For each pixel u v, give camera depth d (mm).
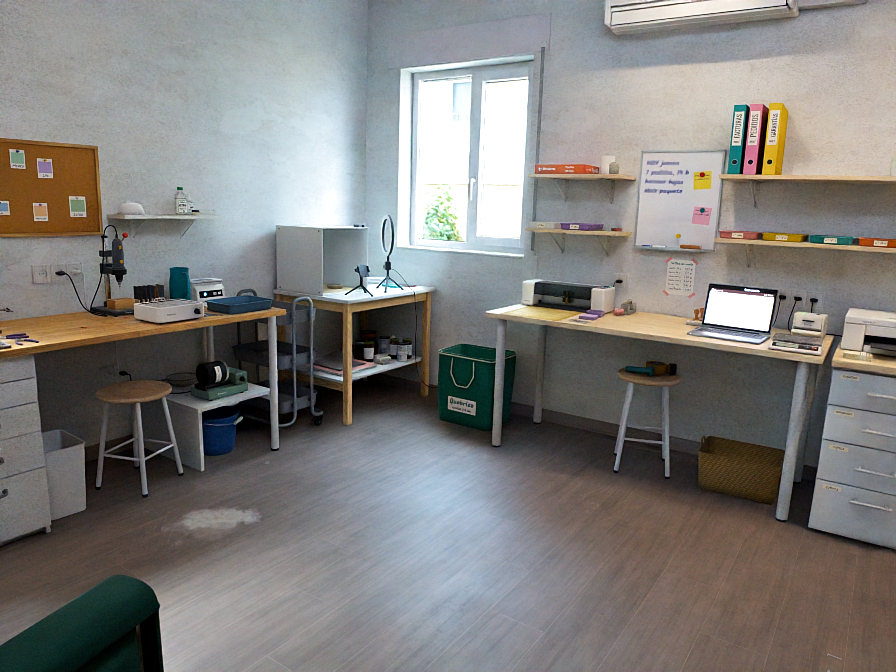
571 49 3654
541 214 3908
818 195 3079
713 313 3127
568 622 2083
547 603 2182
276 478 3101
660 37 3376
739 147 2985
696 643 1993
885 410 2509
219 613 2065
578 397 3947
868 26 2865
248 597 2156
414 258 4492
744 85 3188
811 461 3265
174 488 2950
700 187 3367
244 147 3744
